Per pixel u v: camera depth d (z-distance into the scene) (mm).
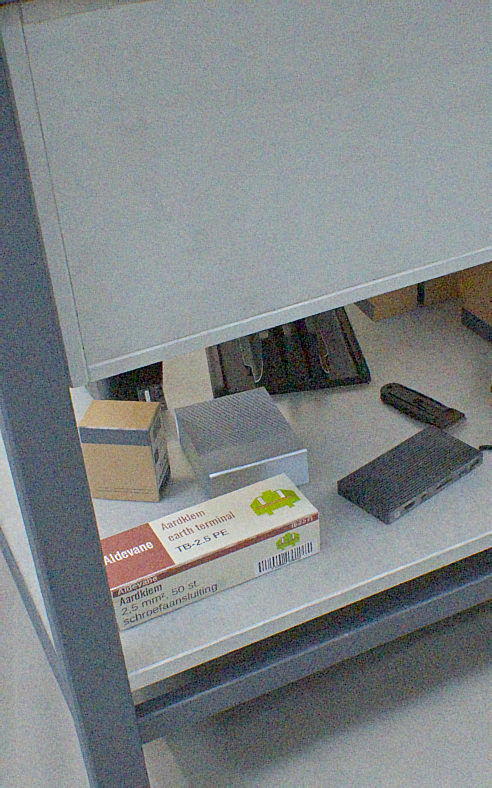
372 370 1318
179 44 711
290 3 730
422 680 1231
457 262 902
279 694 1231
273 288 837
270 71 748
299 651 1036
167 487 1159
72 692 919
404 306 1420
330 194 817
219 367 1315
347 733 1178
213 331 831
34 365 749
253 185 785
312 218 821
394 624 1072
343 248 847
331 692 1227
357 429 1219
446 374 1298
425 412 1220
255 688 1030
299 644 1044
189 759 1167
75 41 681
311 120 780
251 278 824
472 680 1226
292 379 1281
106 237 756
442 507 1095
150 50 705
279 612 991
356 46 767
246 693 1028
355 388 1288
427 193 855
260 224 804
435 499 1107
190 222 778
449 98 821
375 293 881
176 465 1190
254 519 1022
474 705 1196
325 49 757
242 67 738
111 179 736
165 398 1303
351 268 859
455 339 1363
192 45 715
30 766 1176
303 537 1033
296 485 1140
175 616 997
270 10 726
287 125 774
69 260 752
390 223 854
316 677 1247
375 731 1178
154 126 731
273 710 1213
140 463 1111
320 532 1078
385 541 1060
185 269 795
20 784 1157
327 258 845
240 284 822
